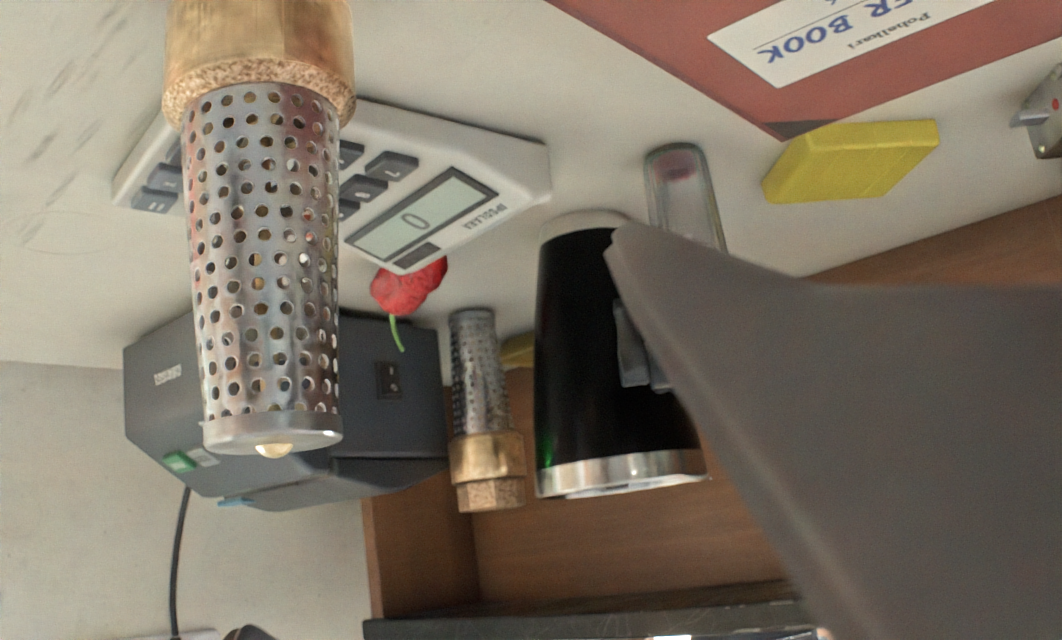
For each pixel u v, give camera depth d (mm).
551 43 306
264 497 612
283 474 548
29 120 303
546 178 374
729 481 689
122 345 615
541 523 823
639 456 421
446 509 867
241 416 196
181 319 544
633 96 352
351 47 234
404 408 605
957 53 302
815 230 549
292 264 206
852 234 566
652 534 735
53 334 567
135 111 311
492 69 319
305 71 214
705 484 704
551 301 461
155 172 327
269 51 208
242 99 209
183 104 216
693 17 267
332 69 220
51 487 699
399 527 821
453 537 864
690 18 268
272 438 199
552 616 631
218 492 601
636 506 749
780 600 508
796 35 283
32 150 324
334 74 220
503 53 309
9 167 334
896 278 606
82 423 733
